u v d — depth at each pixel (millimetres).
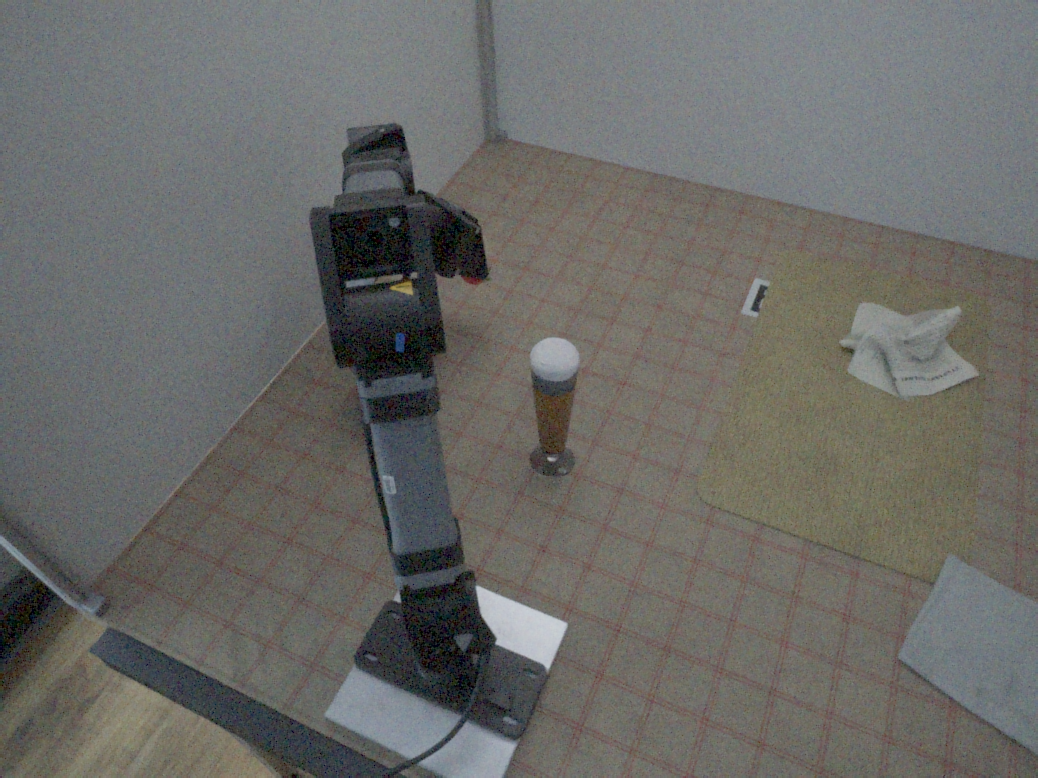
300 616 804
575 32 1206
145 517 877
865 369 1006
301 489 909
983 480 903
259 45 814
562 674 760
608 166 1346
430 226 873
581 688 750
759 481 903
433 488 616
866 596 809
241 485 914
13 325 651
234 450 948
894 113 1094
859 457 923
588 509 885
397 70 1072
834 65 1081
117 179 702
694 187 1300
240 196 859
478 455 938
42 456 720
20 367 670
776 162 1223
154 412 839
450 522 635
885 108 1094
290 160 919
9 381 664
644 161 1323
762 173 1247
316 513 887
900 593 811
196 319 854
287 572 838
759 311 1093
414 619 646
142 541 866
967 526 859
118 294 744
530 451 940
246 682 759
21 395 679
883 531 856
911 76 1050
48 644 1595
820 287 1125
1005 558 836
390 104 1082
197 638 790
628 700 742
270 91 851
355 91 997
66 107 635
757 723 726
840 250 1185
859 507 877
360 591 822
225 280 879
